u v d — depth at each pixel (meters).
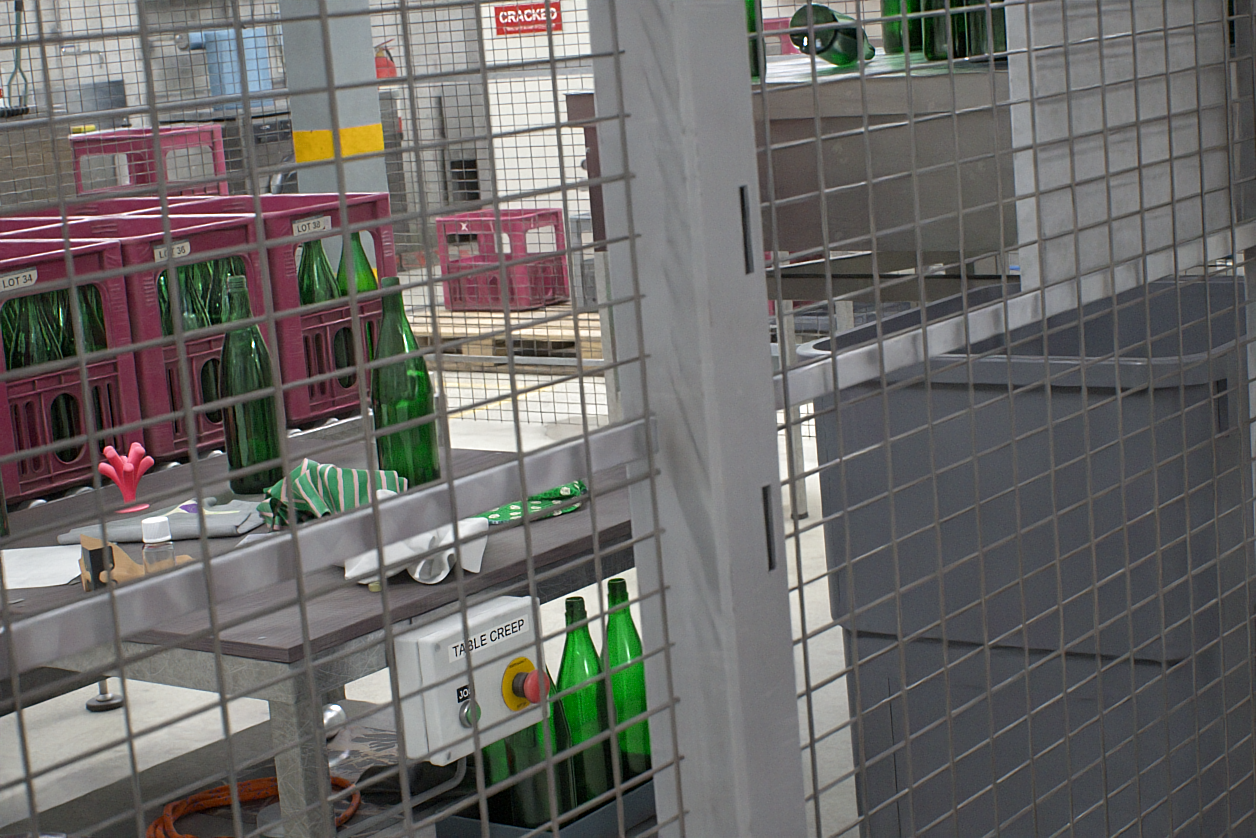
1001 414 2.780
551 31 1.130
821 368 1.340
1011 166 3.660
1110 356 1.622
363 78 6.742
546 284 9.218
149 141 7.242
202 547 0.969
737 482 1.225
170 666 2.766
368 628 2.738
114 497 3.564
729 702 1.235
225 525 3.220
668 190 1.195
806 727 4.298
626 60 1.195
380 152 1.046
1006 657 2.856
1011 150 1.501
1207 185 1.820
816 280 4.136
